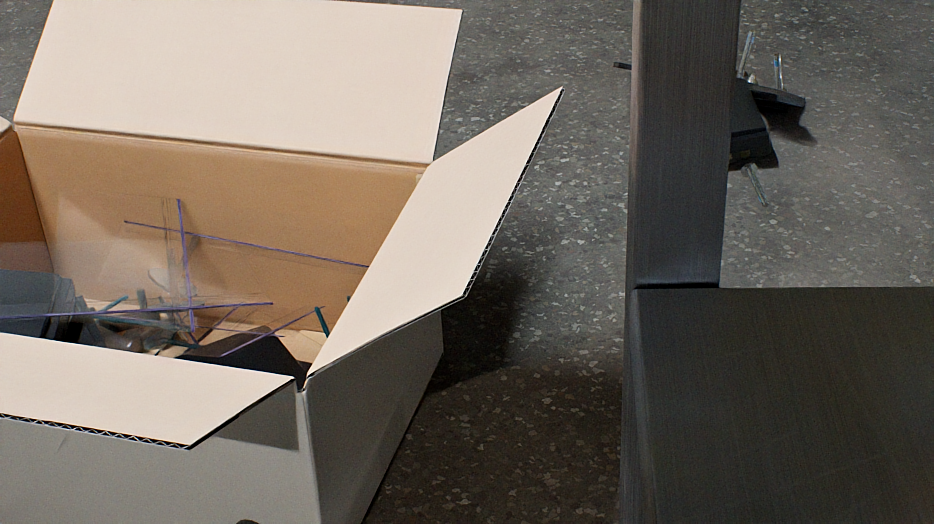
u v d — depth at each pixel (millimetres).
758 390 519
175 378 628
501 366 892
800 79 1236
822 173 1089
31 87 902
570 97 1225
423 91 839
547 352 903
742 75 1242
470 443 828
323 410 679
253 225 889
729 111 534
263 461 684
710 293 575
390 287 666
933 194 1054
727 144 542
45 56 910
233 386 622
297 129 849
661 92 530
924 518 457
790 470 480
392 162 830
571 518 770
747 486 474
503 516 773
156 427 560
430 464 813
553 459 813
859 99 1197
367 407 751
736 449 491
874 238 1004
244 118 859
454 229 674
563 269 987
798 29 1330
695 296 574
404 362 813
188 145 867
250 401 603
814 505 465
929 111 1172
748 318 559
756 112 1101
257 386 625
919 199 1048
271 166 857
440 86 838
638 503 658
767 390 519
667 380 526
